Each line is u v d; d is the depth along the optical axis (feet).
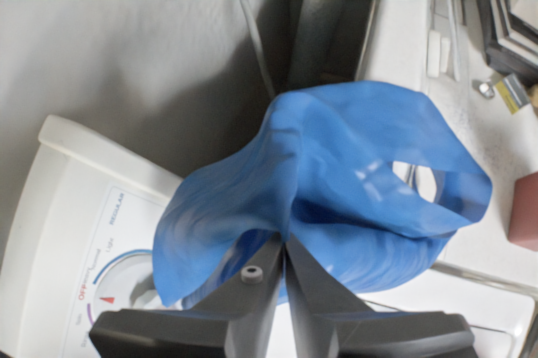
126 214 0.864
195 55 1.743
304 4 2.195
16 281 0.614
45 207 0.659
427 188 1.212
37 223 0.650
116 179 0.820
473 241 1.126
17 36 0.619
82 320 0.756
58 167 0.683
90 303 0.780
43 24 0.695
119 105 1.242
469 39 1.385
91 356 0.782
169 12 1.322
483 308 1.052
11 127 0.718
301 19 2.337
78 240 0.738
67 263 0.712
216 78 2.159
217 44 1.969
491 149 1.217
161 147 1.737
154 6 1.195
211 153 2.574
